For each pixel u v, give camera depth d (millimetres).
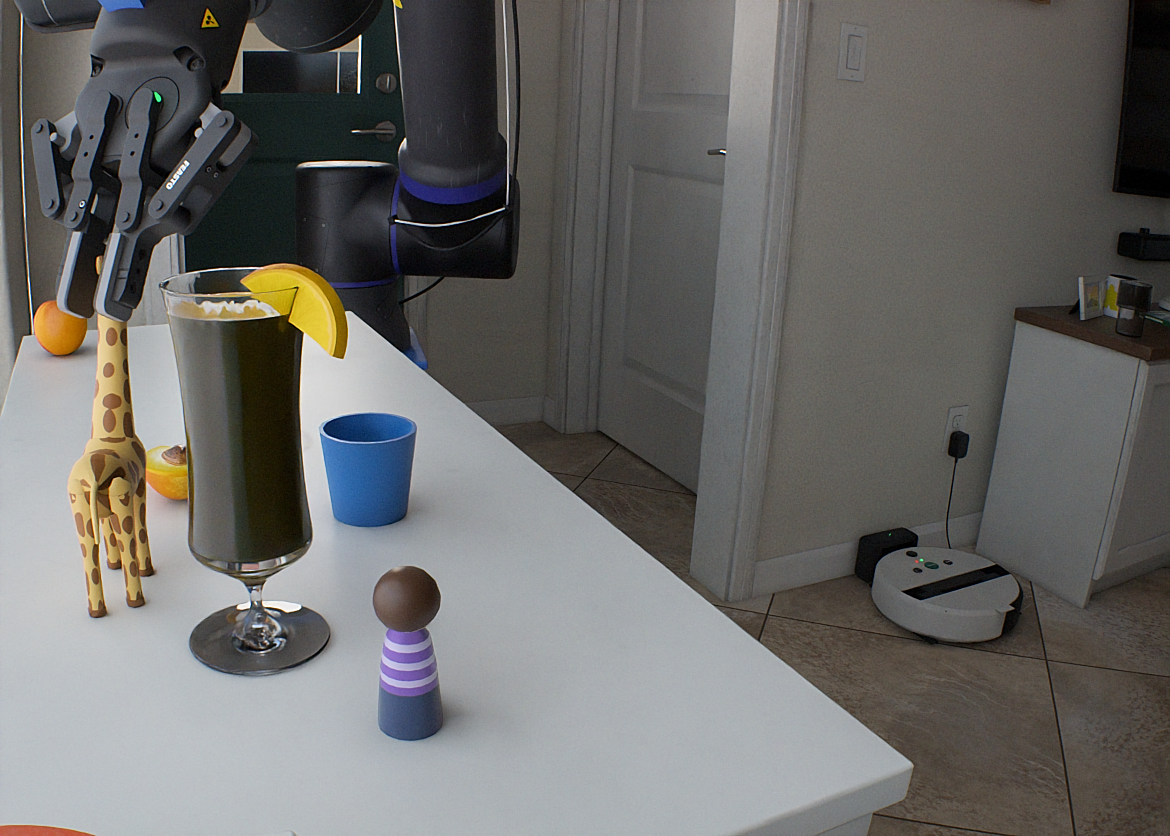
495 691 391
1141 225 2487
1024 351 2251
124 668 383
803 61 1820
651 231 2801
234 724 356
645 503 2674
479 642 427
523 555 512
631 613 458
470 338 3119
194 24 429
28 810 292
